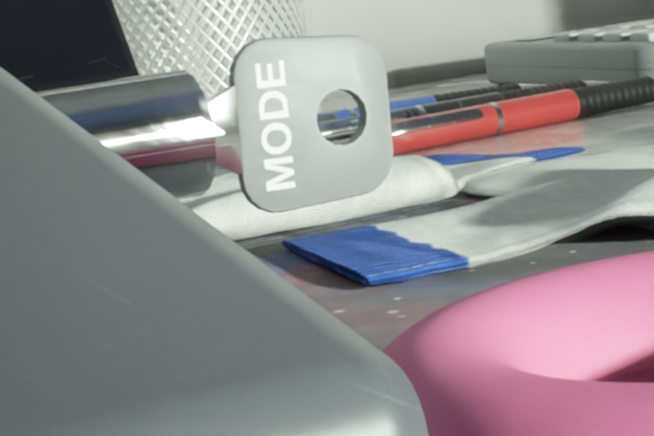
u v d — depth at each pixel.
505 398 0.156
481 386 0.159
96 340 0.114
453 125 0.551
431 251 0.333
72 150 0.151
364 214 0.401
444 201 0.418
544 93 0.576
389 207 0.402
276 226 0.391
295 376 0.109
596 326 0.193
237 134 0.234
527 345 0.184
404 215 0.404
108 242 0.130
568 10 0.871
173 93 0.224
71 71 0.552
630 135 0.517
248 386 0.108
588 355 0.191
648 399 0.149
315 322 0.117
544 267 0.319
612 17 0.883
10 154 0.150
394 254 0.337
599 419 0.148
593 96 0.581
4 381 0.109
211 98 0.232
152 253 0.128
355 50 0.241
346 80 0.241
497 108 0.561
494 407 0.155
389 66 0.825
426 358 0.171
